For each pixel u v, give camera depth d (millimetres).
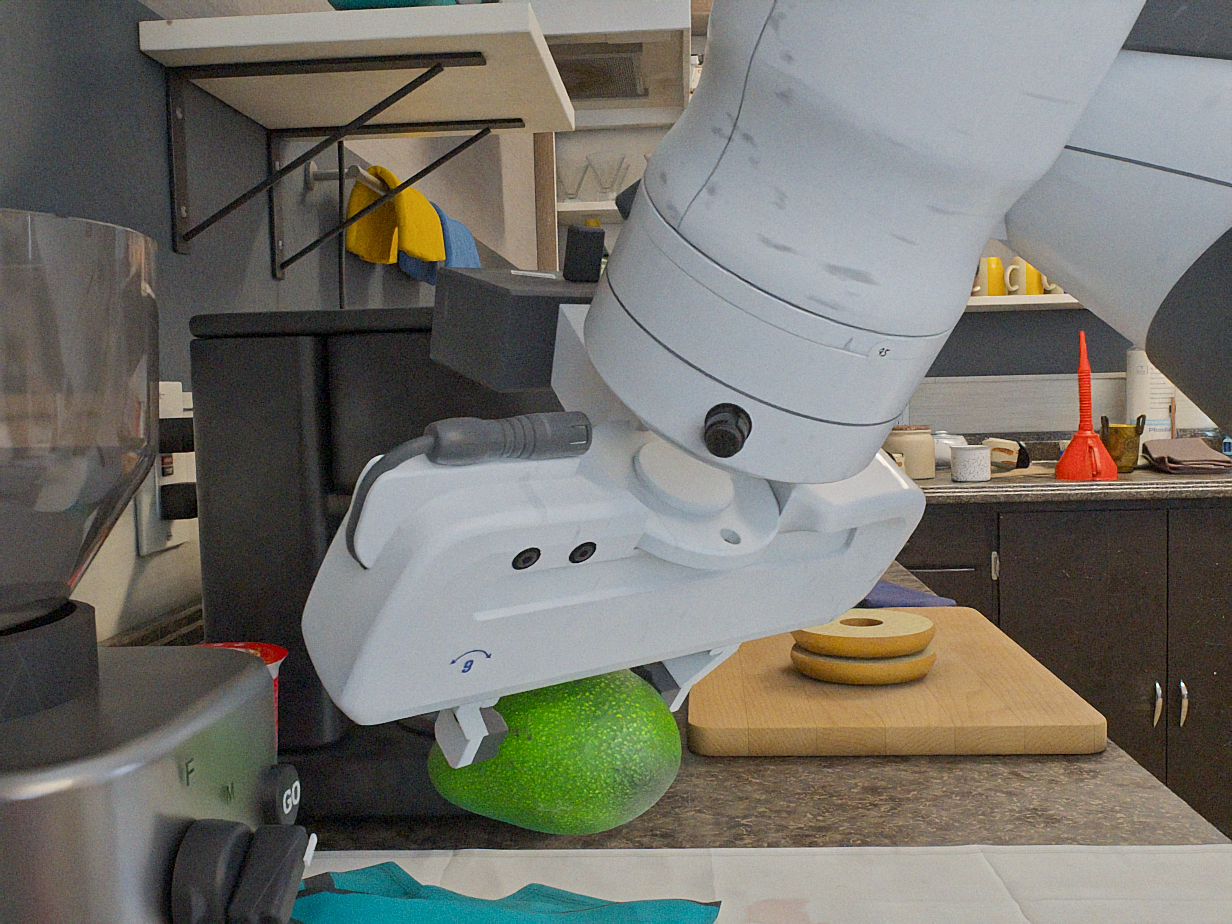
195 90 866
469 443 274
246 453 601
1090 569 2522
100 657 295
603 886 531
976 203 251
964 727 706
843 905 505
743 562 325
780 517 346
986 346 3104
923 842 575
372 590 286
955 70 227
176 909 224
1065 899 504
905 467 2679
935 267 261
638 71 1942
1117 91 269
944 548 2537
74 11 693
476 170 2052
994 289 2856
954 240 259
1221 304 255
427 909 436
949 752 707
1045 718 714
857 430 284
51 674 247
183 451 775
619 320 287
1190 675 2524
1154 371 2919
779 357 265
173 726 235
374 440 595
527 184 2726
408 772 605
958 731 706
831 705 758
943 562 2539
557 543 296
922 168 240
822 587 394
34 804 204
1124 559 2516
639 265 279
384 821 624
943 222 253
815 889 522
